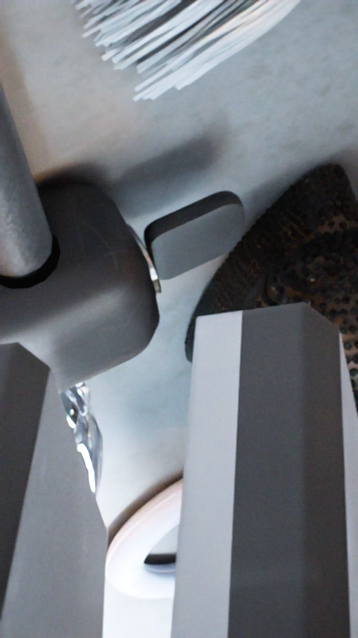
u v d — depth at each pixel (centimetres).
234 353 11.2
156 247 40.3
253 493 10.0
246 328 11.4
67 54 36.6
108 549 59.1
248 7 37.7
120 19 35.0
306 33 39.8
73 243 38.5
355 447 11.5
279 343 11.2
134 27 34.8
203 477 10.2
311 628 9.0
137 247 39.2
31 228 36.9
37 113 37.7
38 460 11.2
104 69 37.5
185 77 37.5
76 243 38.5
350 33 40.5
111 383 49.4
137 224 43.2
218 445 10.4
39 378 11.7
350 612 9.4
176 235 40.3
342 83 42.1
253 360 11.1
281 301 42.7
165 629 68.0
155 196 42.5
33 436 11.2
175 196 42.9
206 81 39.5
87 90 37.9
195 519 9.9
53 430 11.7
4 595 10.0
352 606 9.6
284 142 43.1
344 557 9.7
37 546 10.9
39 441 11.3
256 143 42.6
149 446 53.9
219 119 41.0
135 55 35.9
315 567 9.5
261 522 9.8
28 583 10.5
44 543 11.0
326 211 44.4
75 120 38.5
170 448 54.7
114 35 35.2
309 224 44.4
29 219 36.6
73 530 11.8
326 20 39.7
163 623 67.4
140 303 39.0
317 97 42.1
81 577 11.9
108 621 64.6
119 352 40.2
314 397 10.7
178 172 42.1
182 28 35.9
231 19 37.7
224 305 46.6
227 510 9.9
